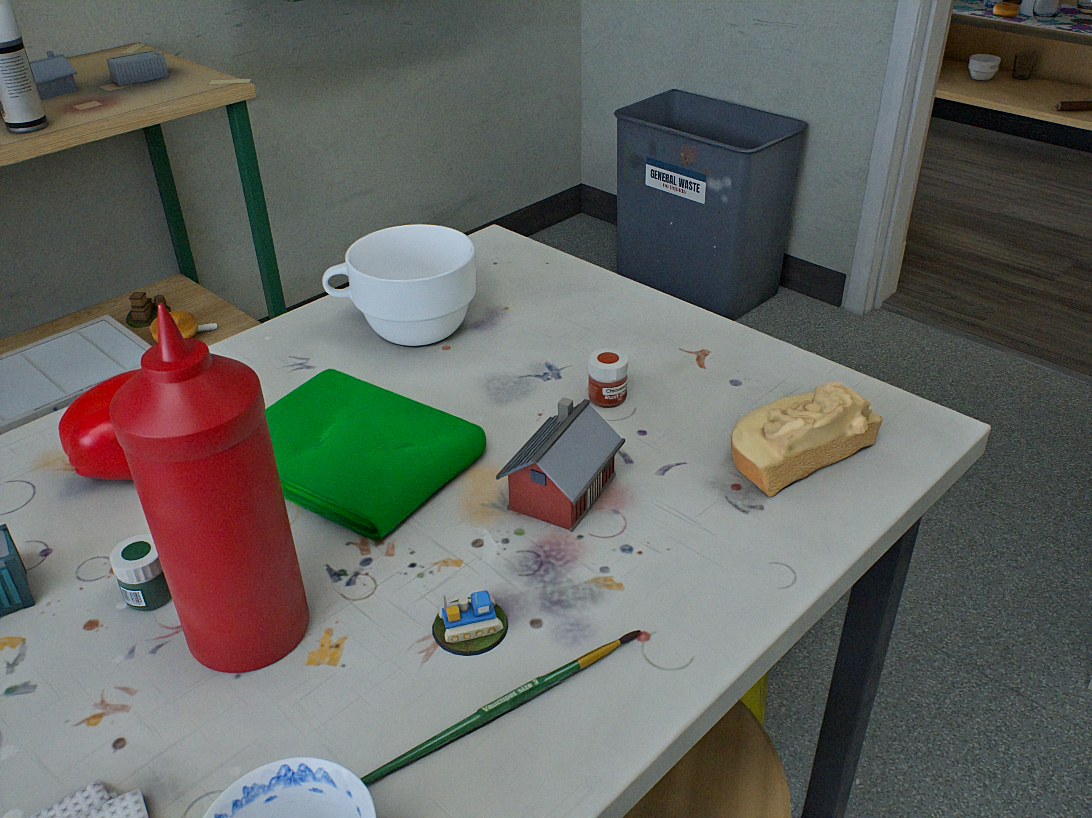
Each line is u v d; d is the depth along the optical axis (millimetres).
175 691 606
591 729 577
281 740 575
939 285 2908
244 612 589
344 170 2628
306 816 508
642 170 2726
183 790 549
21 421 1845
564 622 646
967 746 1610
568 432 723
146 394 519
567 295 1014
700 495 749
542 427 767
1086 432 2303
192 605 585
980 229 3218
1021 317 2746
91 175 2152
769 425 754
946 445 794
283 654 624
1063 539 2008
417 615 654
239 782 489
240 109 1860
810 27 2526
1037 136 3861
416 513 738
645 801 830
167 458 518
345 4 2437
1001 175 3589
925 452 787
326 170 2586
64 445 754
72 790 551
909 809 1520
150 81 1868
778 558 691
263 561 580
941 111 4085
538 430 763
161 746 573
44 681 614
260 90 2363
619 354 841
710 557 694
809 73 2582
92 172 2151
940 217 3300
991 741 1617
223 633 595
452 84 2778
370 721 585
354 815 489
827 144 2632
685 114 2869
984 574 1931
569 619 648
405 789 547
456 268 887
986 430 811
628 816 819
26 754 571
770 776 845
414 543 711
